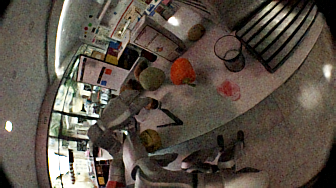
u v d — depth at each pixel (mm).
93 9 4013
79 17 3217
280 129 489
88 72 2068
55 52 2279
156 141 337
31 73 1180
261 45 150
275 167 383
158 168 140
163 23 2465
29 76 1103
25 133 839
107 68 2178
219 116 243
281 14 84
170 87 407
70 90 18972
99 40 5534
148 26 263
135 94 343
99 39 5804
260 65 176
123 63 2785
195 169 386
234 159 343
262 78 170
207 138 1084
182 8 459
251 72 194
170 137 352
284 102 507
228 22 186
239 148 511
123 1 4322
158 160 196
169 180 118
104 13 4483
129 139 210
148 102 323
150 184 107
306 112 266
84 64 1840
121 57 3193
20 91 758
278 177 294
